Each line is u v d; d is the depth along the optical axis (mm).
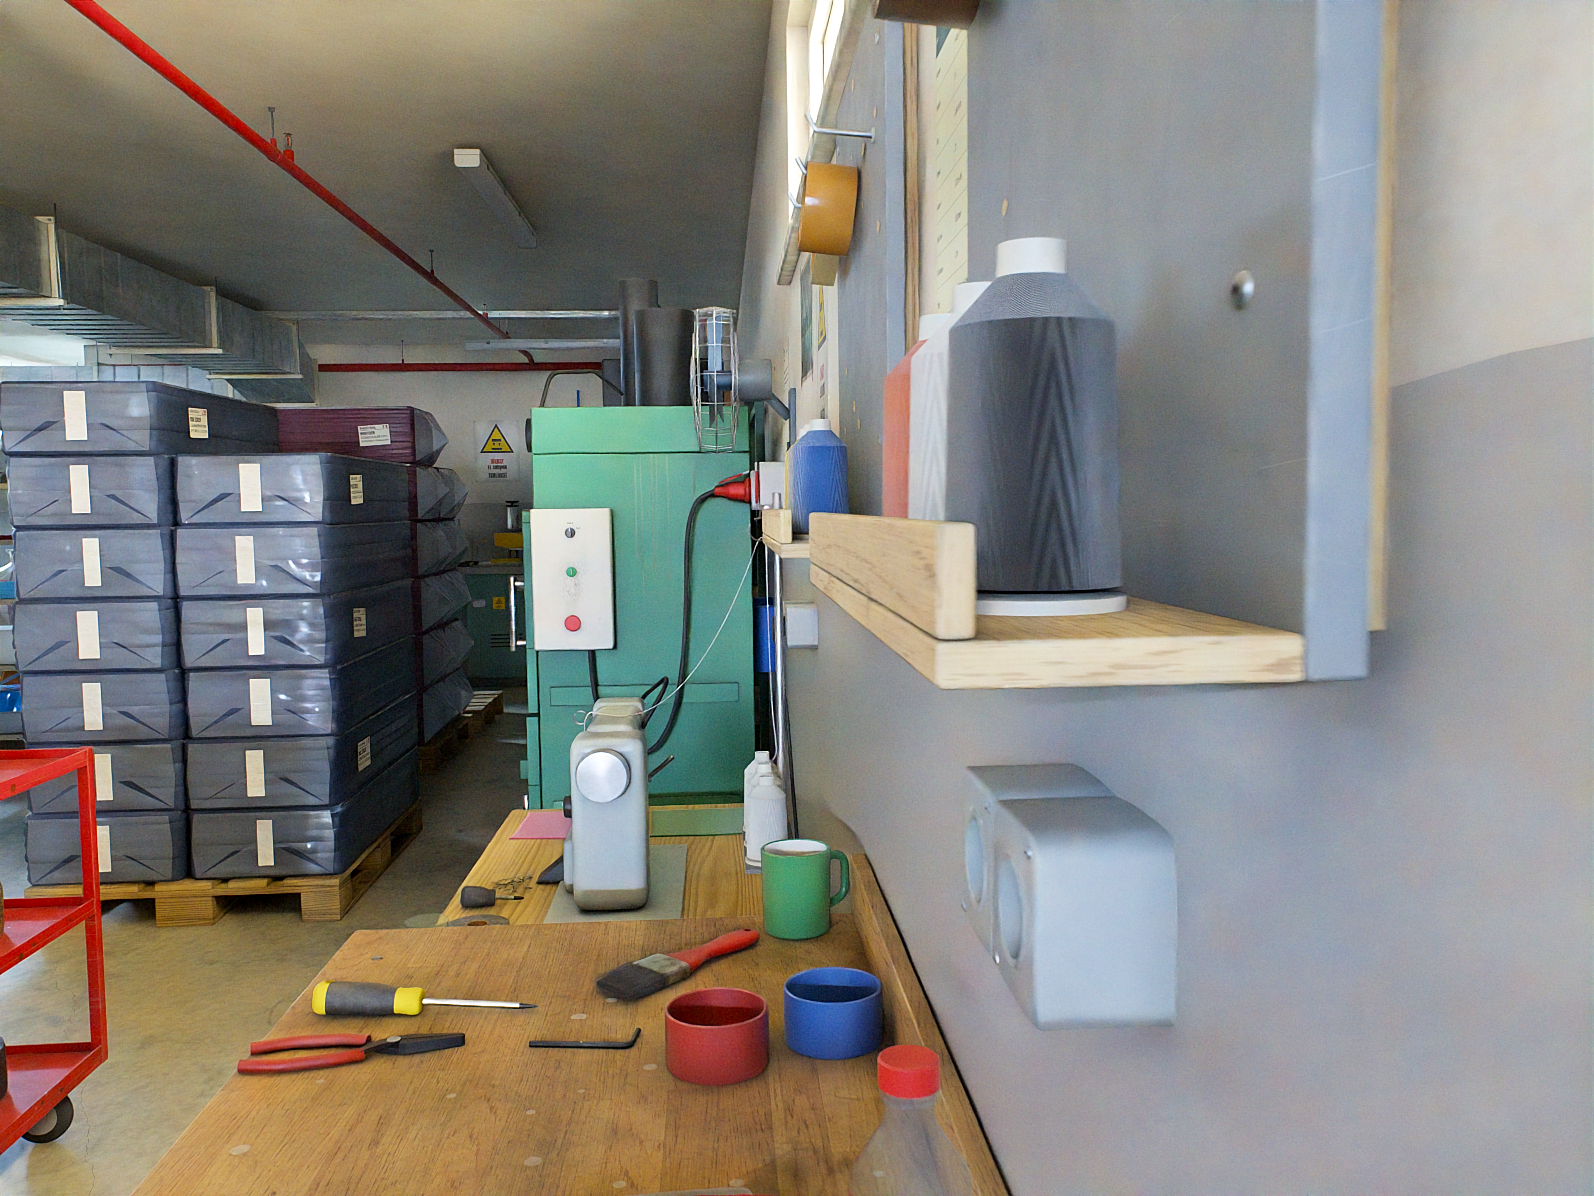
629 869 1894
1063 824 505
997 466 372
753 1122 1014
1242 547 347
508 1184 928
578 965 1365
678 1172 941
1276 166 323
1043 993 488
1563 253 261
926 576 317
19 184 5198
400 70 3889
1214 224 363
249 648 4231
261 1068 1114
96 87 4025
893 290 1052
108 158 4827
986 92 657
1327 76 301
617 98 4176
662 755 3375
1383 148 323
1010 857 518
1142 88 421
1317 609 310
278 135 4548
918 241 1069
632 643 3348
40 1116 2614
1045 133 543
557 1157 965
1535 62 269
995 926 554
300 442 6475
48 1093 2646
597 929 1480
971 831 611
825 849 1469
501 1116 1031
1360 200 303
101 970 2868
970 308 385
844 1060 1124
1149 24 414
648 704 3363
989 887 565
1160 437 409
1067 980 488
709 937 1446
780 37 3051
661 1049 1152
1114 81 450
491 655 9851
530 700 3348
